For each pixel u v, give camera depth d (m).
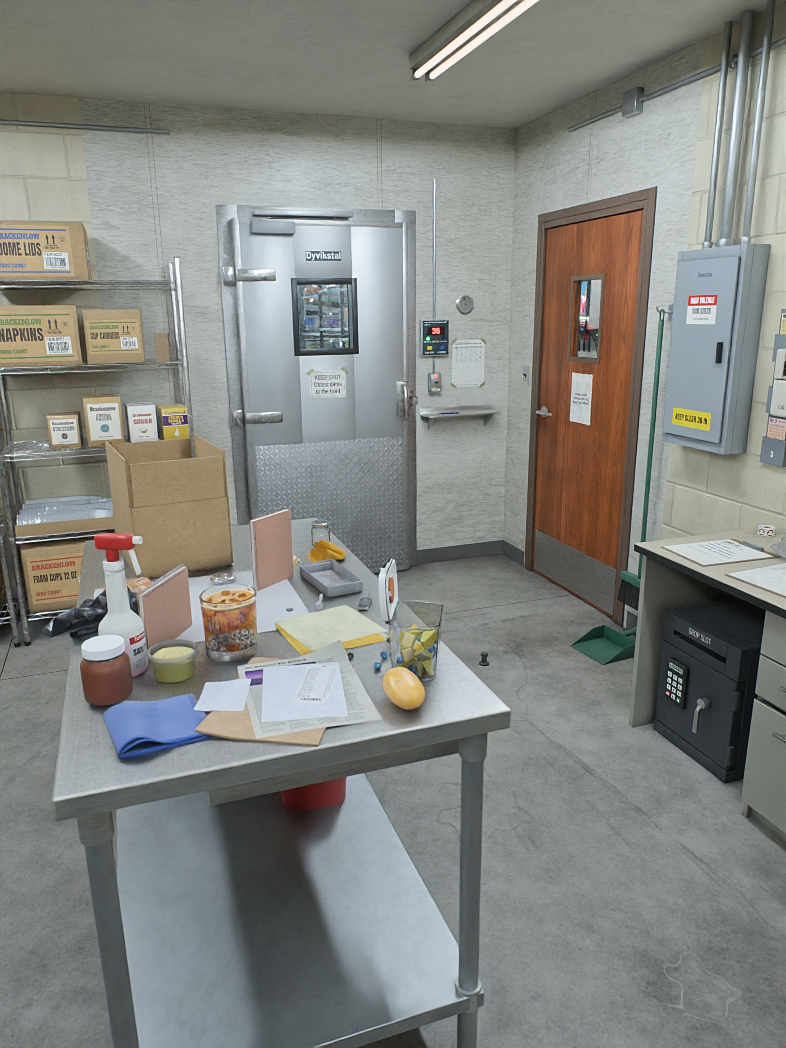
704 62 2.996
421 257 4.398
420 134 4.219
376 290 4.256
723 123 2.937
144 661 1.476
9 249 3.346
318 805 2.084
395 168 4.221
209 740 1.241
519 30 2.862
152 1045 1.417
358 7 2.626
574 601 4.241
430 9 2.652
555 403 4.289
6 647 3.753
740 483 3.042
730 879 2.158
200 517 2.024
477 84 3.532
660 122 3.262
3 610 4.131
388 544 4.680
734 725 2.537
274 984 1.542
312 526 2.244
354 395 4.369
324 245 4.100
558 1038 1.693
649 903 2.075
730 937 1.959
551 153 4.067
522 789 2.578
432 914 1.716
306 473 4.391
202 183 3.921
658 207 3.328
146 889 1.803
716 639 2.559
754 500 2.982
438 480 4.799
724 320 2.869
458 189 4.368
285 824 2.026
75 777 1.146
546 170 4.129
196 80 3.411
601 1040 1.687
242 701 1.356
